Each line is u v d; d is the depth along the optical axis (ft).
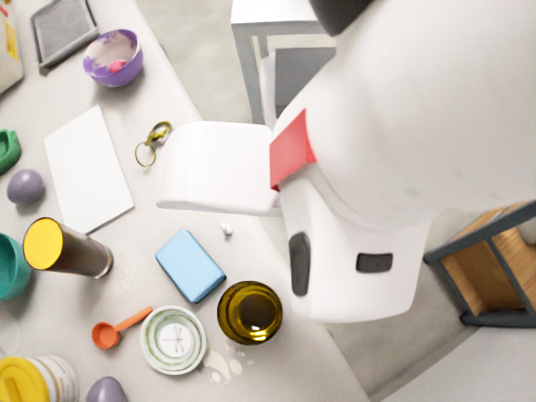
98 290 1.647
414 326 4.105
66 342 1.569
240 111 5.233
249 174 0.698
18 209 1.827
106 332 1.562
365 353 4.059
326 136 0.448
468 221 4.456
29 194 1.707
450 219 4.489
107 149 1.863
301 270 0.550
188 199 0.657
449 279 3.893
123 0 2.294
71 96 2.045
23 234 1.774
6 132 1.881
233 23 2.469
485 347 3.024
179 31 5.870
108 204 1.759
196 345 1.504
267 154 0.720
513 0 0.189
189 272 1.549
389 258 0.544
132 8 2.254
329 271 0.520
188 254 1.575
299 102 0.527
